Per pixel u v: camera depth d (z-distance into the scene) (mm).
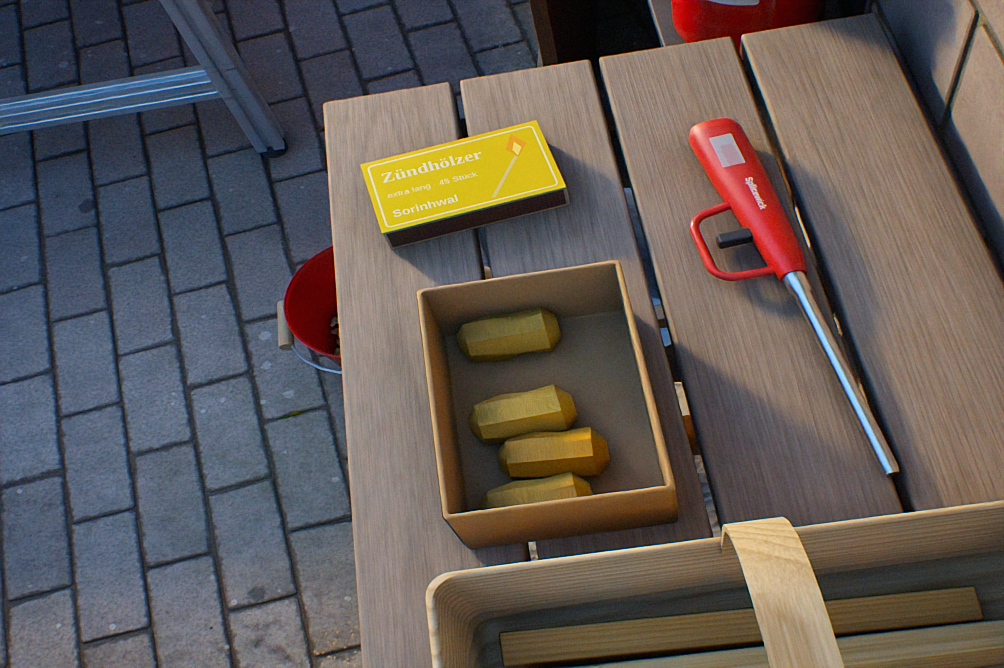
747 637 525
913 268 643
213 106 1984
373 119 766
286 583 1487
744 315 642
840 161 691
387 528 604
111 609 1503
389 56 1987
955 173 726
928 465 580
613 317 651
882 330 625
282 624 1458
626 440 608
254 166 1893
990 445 580
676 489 592
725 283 656
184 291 1776
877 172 682
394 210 694
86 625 1496
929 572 545
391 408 643
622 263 674
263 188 1864
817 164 692
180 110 1990
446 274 688
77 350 1741
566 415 597
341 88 1962
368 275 696
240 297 1750
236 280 1769
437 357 613
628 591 539
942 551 526
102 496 1597
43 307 1796
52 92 1744
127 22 2138
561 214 700
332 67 1994
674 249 674
